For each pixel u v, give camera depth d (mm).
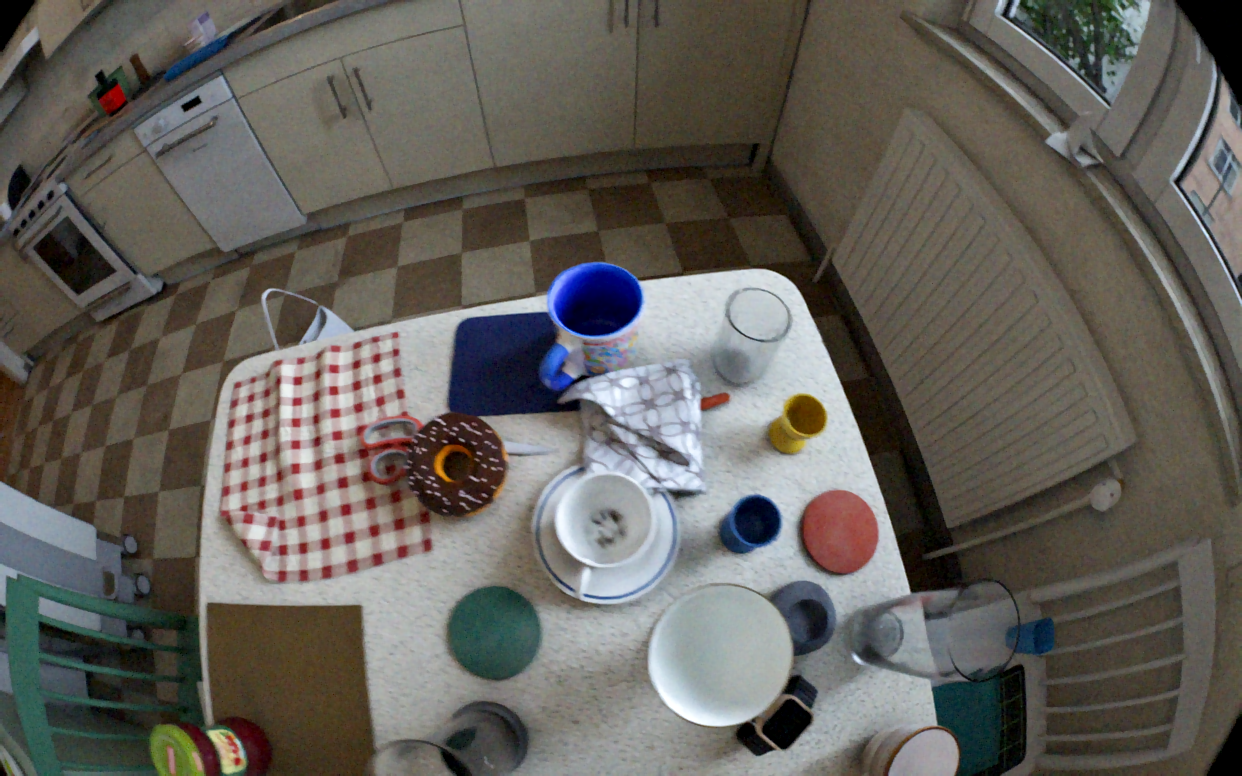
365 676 380
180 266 1585
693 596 314
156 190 1157
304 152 1305
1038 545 756
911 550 1133
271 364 521
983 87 652
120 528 1145
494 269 1563
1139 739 320
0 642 423
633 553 397
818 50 1178
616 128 1526
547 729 368
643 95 1412
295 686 369
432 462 432
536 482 469
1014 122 613
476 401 506
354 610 408
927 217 887
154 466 1255
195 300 1586
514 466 477
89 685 851
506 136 1478
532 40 1165
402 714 369
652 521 384
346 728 355
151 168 1068
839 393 508
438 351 538
